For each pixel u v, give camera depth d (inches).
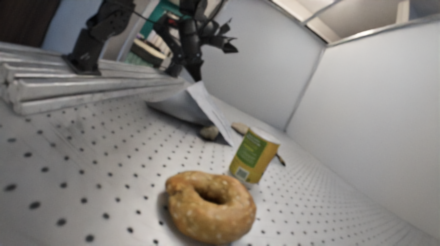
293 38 51.23
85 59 4.13
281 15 49.21
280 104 50.69
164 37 24.17
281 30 49.51
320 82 47.71
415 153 14.98
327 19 73.56
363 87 30.82
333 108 36.33
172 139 9.61
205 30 16.24
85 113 3.85
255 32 46.41
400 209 12.07
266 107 49.00
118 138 5.19
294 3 71.44
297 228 6.89
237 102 45.58
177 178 4.95
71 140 2.07
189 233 3.23
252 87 47.06
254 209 5.36
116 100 7.89
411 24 24.25
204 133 13.00
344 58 42.39
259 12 46.43
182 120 14.10
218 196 5.65
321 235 6.69
